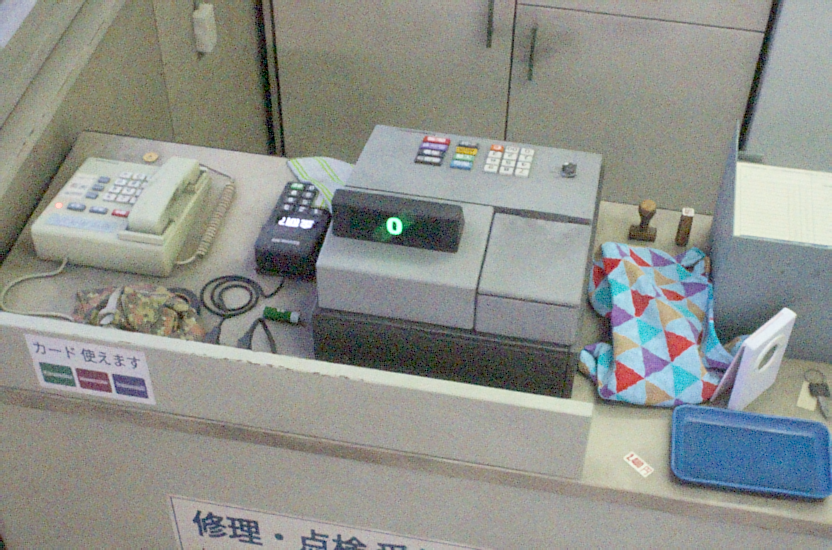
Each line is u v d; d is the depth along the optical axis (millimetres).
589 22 2709
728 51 2694
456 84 2893
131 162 1922
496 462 1534
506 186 1653
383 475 1599
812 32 2575
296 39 2888
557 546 1638
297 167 1906
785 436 1570
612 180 3006
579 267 1532
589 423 1448
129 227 1719
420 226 1524
